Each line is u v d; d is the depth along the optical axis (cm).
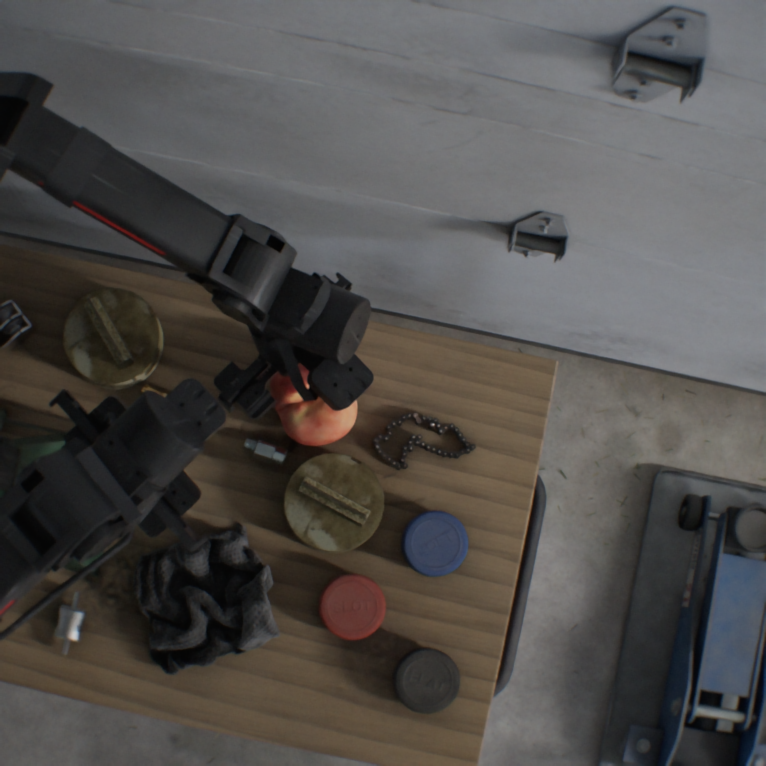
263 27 106.2
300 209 158.7
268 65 114.4
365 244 168.6
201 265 107.2
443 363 140.9
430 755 134.6
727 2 84.9
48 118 100.6
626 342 192.0
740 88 97.9
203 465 138.0
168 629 133.0
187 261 106.9
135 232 104.9
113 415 105.7
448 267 171.4
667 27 90.3
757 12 85.2
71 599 135.2
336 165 139.1
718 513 206.2
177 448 95.9
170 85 124.3
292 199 155.2
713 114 104.2
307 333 114.4
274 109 125.5
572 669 201.8
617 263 153.4
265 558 136.9
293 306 113.5
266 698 134.7
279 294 114.0
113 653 134.6
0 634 89.6
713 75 96.8
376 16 99.8
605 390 208.6
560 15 92.9
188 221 106.3
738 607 192.3
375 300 199.1
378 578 137.1
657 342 187.9
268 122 129.7
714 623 191.5
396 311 203.6
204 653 131.1
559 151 120.9
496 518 138.7
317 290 113.5
